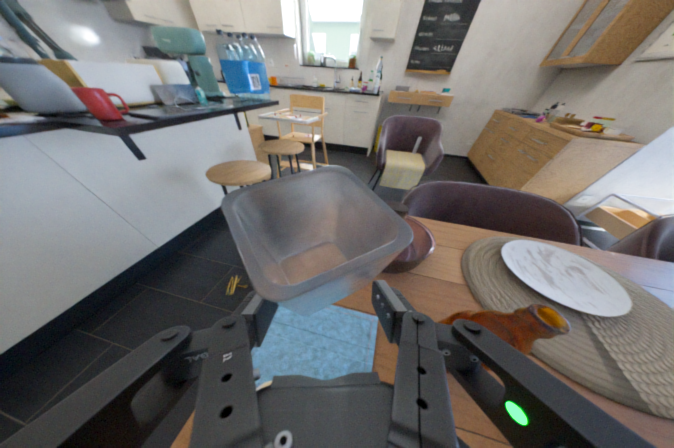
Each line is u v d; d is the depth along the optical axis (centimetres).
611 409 23.2
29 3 169.6
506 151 208.2
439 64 241.2
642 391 24.5
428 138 175.8
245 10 227.1
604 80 169.6
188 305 101.9
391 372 24.9
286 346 26.3
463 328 7.1
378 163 163.1
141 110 77.4
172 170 109.4
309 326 28.5
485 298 33.9
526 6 194.6
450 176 259.3
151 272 116.5
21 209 65.6
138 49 244.1
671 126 120.3
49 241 73.5
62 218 75.0
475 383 6.6
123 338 88.2
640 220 149.3
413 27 224.3
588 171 148.8
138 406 5.8
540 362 26.8
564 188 162.3
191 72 119.9
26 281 70.9
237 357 5.2
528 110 235.8
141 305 100.6
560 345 28.4
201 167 126.4
